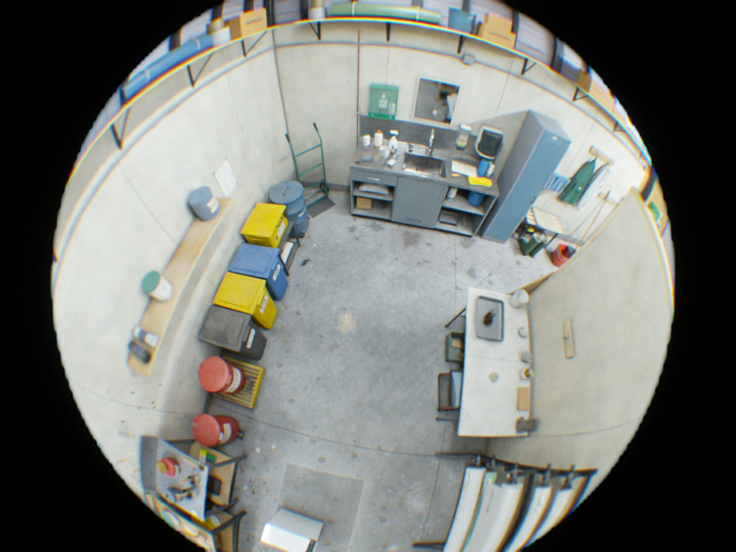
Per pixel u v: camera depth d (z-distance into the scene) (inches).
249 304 81.51
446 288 114.45
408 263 120.49
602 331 41.68
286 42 69.97
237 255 91.43
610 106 42.62
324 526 64.55
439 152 107.85
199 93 49.22
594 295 46.95
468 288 81.77
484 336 71.89
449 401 87.11
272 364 95.65
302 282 114.08
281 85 89.31
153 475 42.13
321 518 66.41
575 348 50.74
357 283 114.56
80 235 26.55
